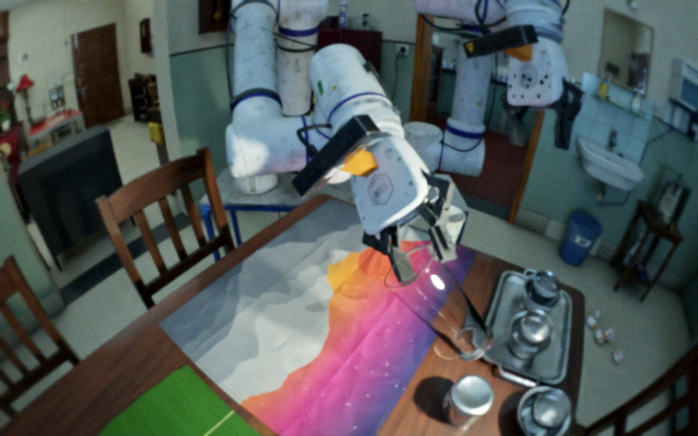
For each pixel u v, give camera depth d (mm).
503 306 607
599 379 1059
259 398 436
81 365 407
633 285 1595
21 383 394
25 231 1072
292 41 854
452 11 468
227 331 545
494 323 569
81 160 1521
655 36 942
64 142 1528
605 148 1543
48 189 1347
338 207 926
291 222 856
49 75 3381
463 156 1149
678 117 1019
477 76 974
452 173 2965
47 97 3534
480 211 2392
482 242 2051
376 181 391
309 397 446
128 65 4757
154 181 761
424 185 352
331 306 615
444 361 506
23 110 3129
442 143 1168
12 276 405
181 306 582
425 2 467
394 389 462
